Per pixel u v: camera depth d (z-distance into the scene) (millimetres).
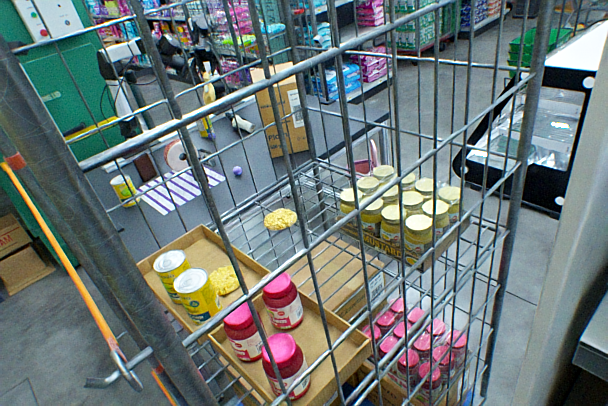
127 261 291
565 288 371
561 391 842
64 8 2153
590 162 290
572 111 2002
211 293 852
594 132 278
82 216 258
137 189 1704
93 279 995
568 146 2102
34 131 223
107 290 1030
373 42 5084
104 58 1701
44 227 657
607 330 480
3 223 2735
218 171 1713
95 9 7088
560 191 2234
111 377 325
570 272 359
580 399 741
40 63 2181
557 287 366
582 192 306
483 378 1342
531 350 432
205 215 1455
